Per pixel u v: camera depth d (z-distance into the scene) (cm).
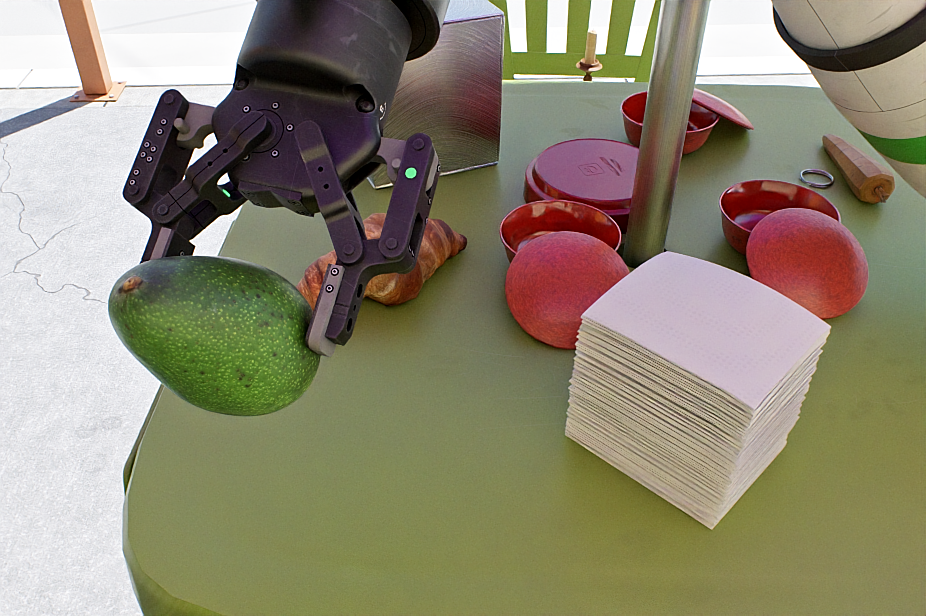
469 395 56.3
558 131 86.4
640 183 64.5
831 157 81.2
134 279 33.4
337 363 58.7
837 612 43.9
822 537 47.5
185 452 52.3
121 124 244.4
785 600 44.4
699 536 47.5
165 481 50.4
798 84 268.7
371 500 49.4
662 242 67.4
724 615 43.7
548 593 44.7
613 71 149.4
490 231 71.8
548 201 69.1
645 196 64.7
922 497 49.8
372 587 44.9
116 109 252.1
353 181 39.7
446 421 54.4
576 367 49.3
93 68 253.2
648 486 50.0
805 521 48.4
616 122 88.1
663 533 47.7
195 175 38.5
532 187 73.8
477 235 71.3
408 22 41.4
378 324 62.1
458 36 71.4
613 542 47.2
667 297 47.3
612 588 45.0
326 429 53.8
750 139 85.3
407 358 59.1
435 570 45.9
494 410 55.2
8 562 128.9
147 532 47.6
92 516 135.7
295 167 38.6
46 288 182.9
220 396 35.6
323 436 53.3
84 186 216.8
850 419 54.7
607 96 93.4
